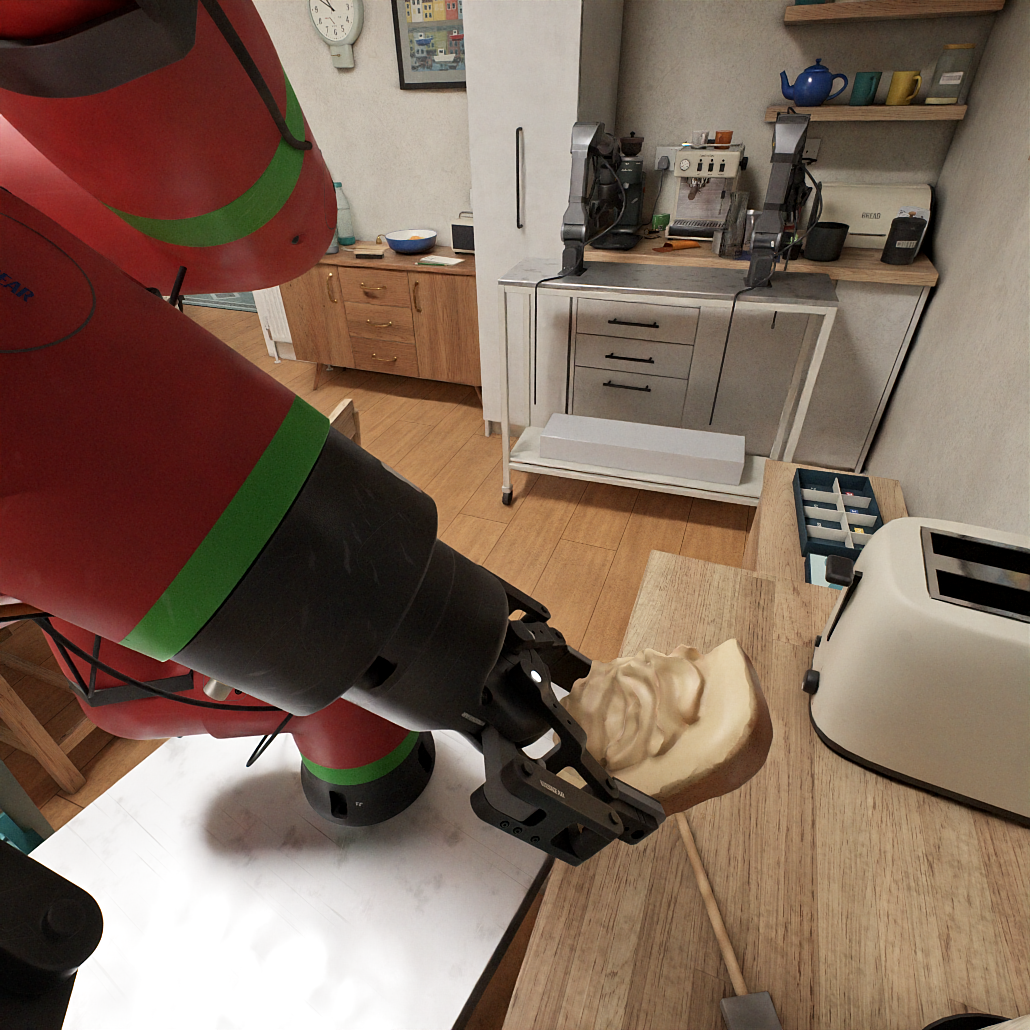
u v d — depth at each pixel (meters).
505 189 2.284
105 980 0.539
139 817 0.659
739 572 0.781
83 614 0.173
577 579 2.121
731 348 2.303
